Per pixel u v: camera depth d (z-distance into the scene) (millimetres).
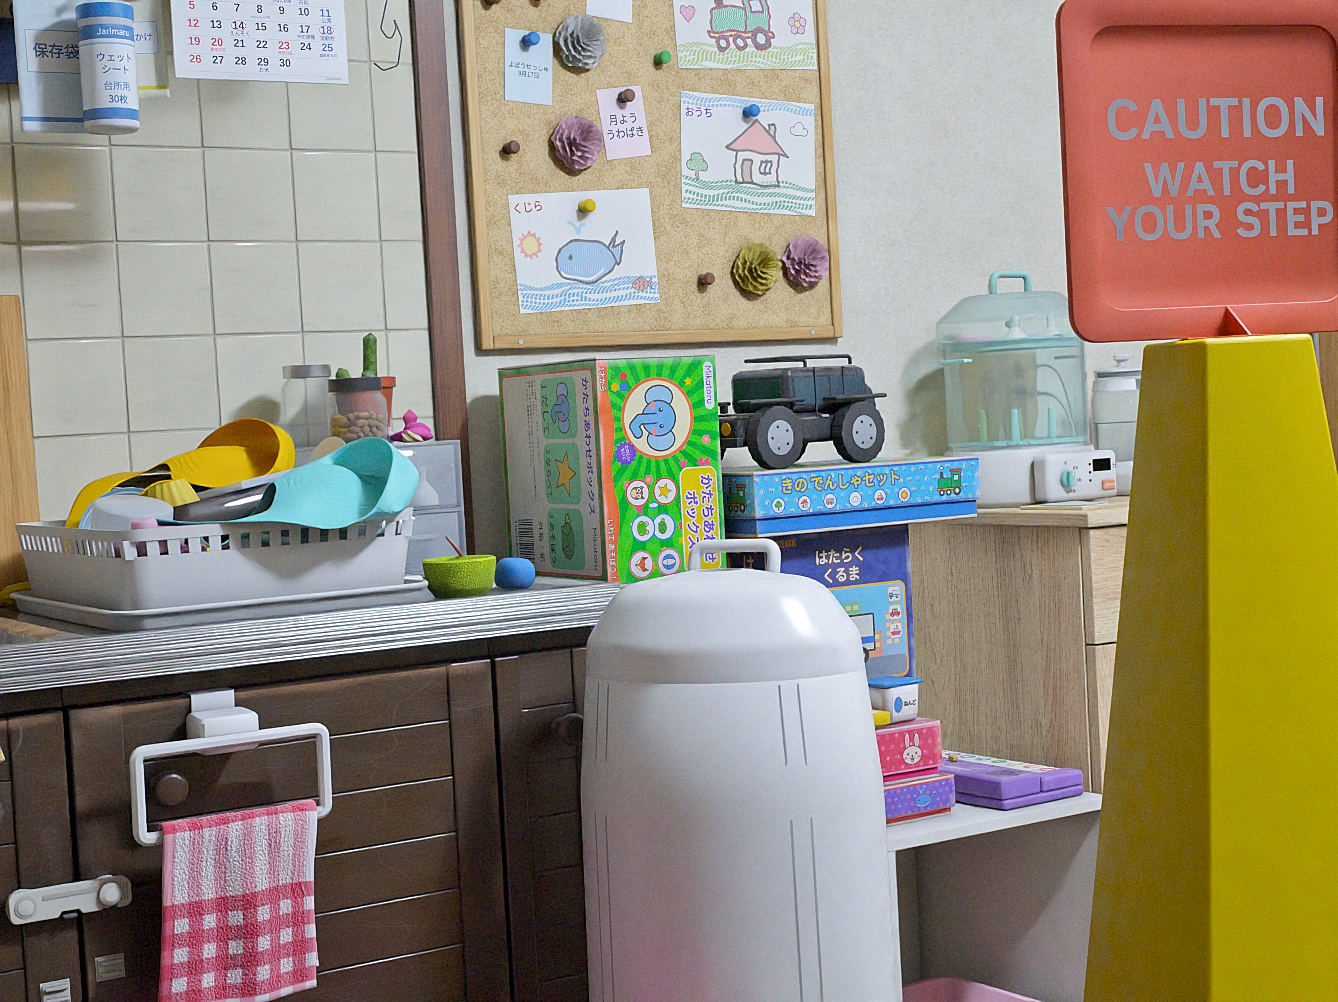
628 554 2580
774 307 3086
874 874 2053
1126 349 3484
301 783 2101
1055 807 2741
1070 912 2853
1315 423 1498
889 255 3215
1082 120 1493
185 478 2353
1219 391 1479
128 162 2578
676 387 2614
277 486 2161
